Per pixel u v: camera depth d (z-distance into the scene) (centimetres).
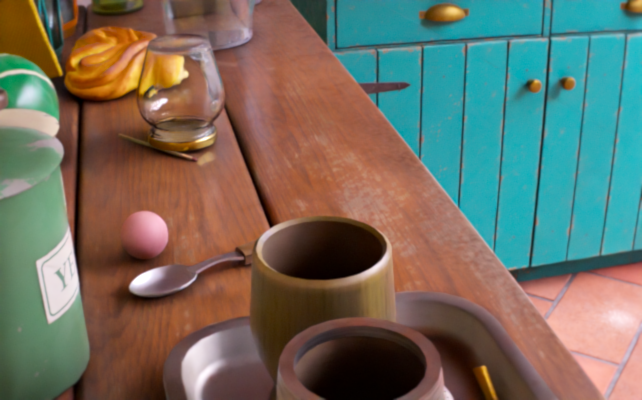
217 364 53.5
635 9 195.5
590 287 226.2
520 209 211.8
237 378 52.7
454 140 199.8
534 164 207.2
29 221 46.3
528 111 200.8
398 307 56.2
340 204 73.0
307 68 103.7
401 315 56.4
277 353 44.9
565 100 201.7
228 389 51.7
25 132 51.4
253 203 73.4
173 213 72.1
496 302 59.7
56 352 50.2
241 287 62.0
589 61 198.7
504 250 215.9
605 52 198.6
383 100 191.7
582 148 208.4
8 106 73.7
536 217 214.0
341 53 185.2
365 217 70.9
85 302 60.5
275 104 93.5
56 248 48.7
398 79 190.4
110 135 87.0
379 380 42.1
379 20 185.9
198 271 62.4
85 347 53.6
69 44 115.8
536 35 195.6
